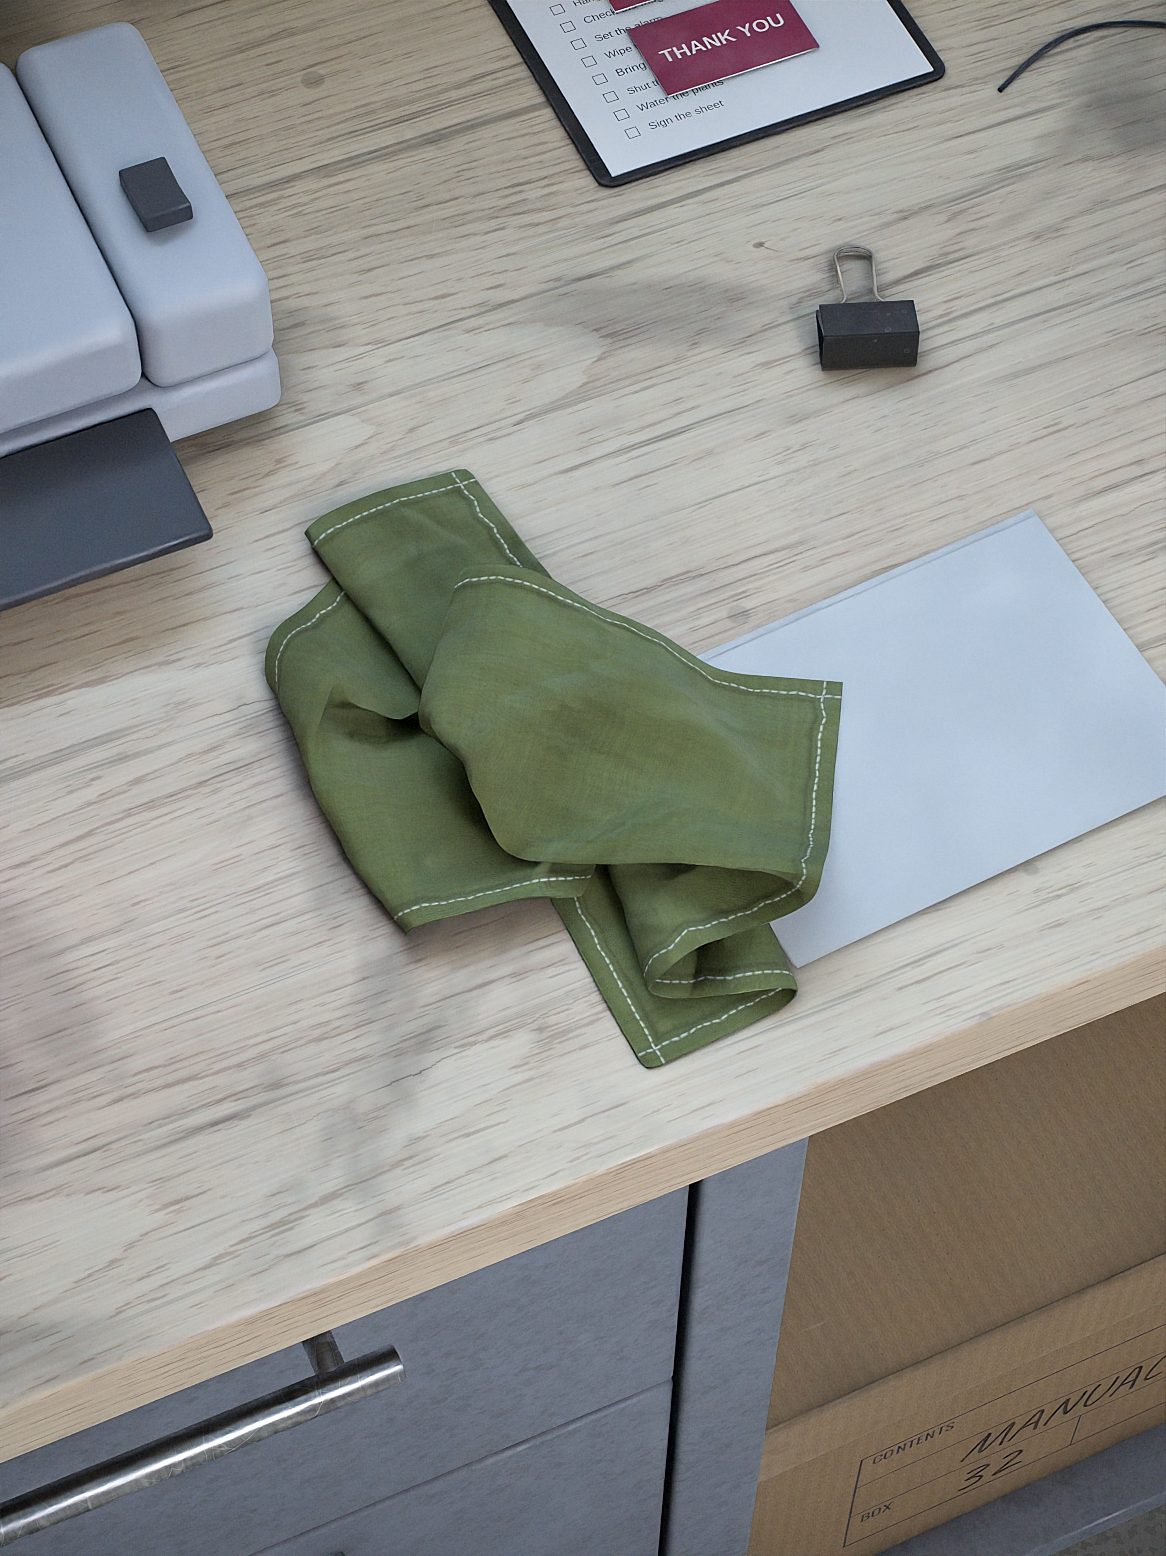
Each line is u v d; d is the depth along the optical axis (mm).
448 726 1033
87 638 1098
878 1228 1561
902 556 1118
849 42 1237
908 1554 1748
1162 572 1116
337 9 1247
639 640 1068
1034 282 1181
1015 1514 1760
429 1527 1283
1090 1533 1767
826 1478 1611
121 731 1079
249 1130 1005
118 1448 1103
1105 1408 1716
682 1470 1349
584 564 1116
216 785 1069
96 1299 976
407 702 1075
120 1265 982
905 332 1148
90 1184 996
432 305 1173
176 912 1045
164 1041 1021
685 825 1034
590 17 1243
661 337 1167
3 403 1080
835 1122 1043
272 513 1125
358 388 1154
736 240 1190
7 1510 1011
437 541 1111
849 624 1104
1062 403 1153
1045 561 1118
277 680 1079
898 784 1071
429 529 1113
